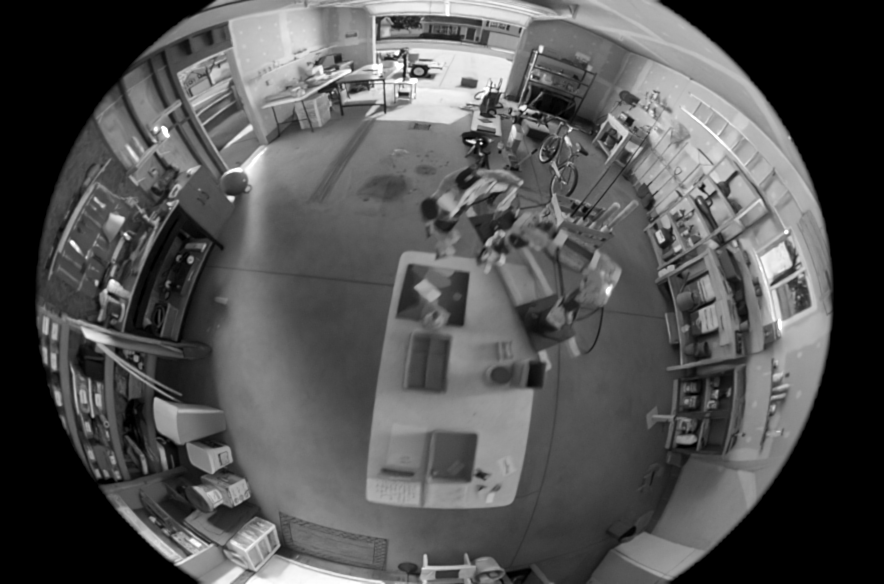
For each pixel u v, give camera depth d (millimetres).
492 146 2629
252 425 1281
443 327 953
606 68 1957
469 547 989
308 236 1914
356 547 915
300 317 1647
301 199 2078
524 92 3001
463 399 851
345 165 2300
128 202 693
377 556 884
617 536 727
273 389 1421
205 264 1592
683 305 1629
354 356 1579
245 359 1474
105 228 451
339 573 617
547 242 590
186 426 786
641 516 914
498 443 786
